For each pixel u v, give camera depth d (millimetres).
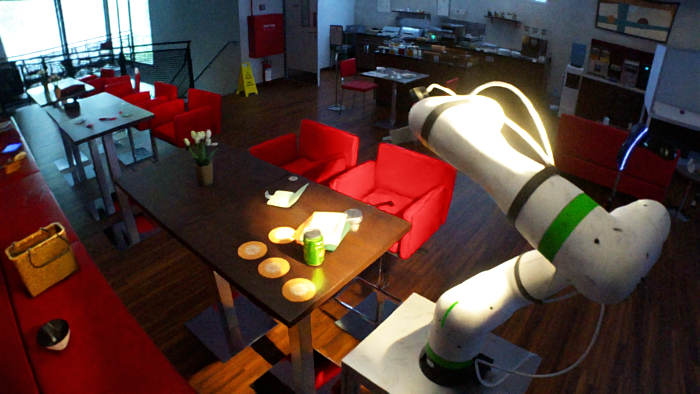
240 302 2469
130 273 2657
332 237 1336
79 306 1419
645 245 474
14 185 2368
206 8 7084
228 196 1629
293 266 1244
